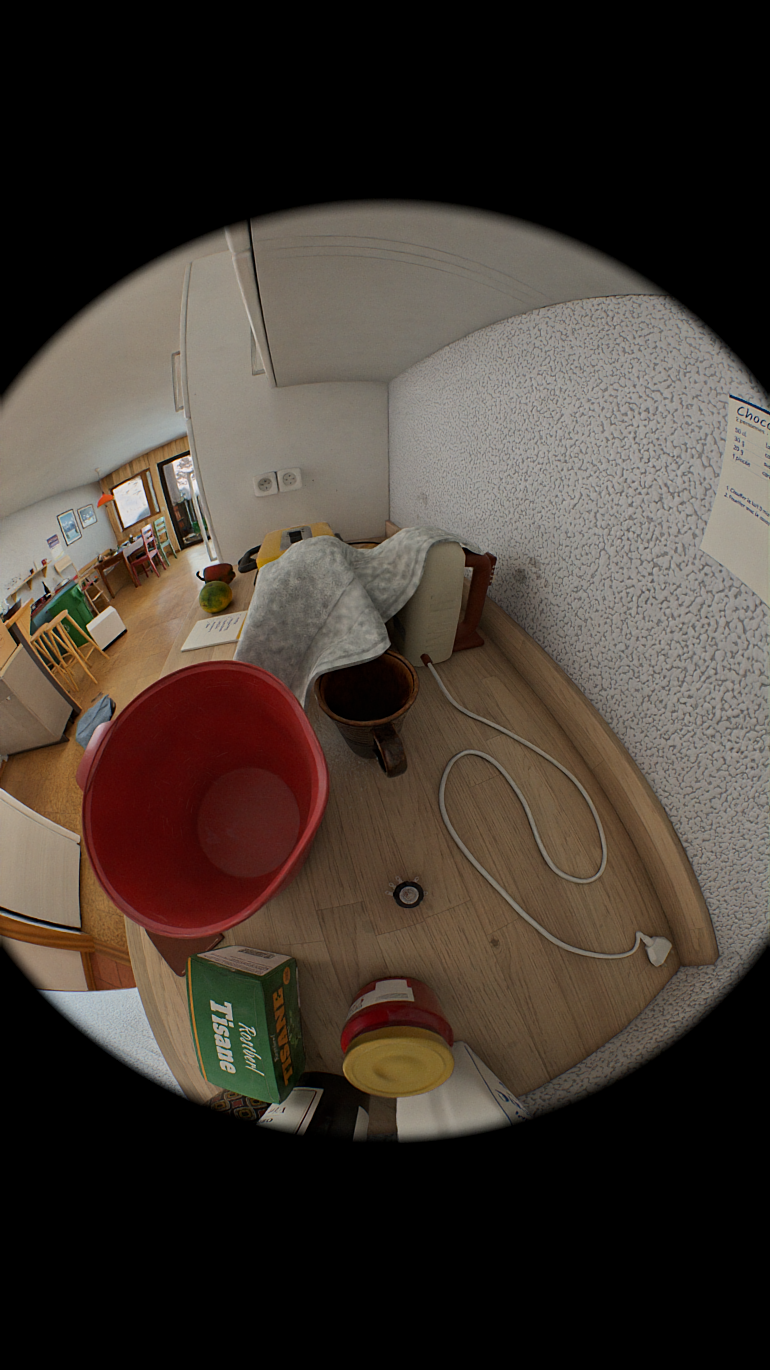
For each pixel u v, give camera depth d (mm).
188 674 199
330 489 659
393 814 234
